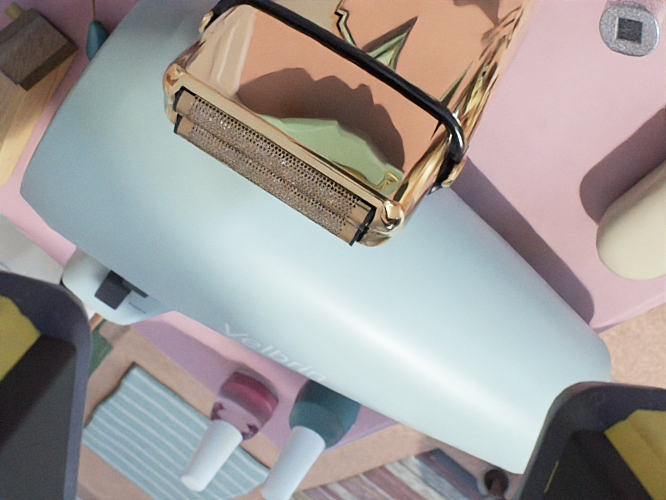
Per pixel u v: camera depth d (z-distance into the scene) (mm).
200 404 2262
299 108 158
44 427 52
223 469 2460
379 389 254
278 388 429
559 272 285
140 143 222
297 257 232
